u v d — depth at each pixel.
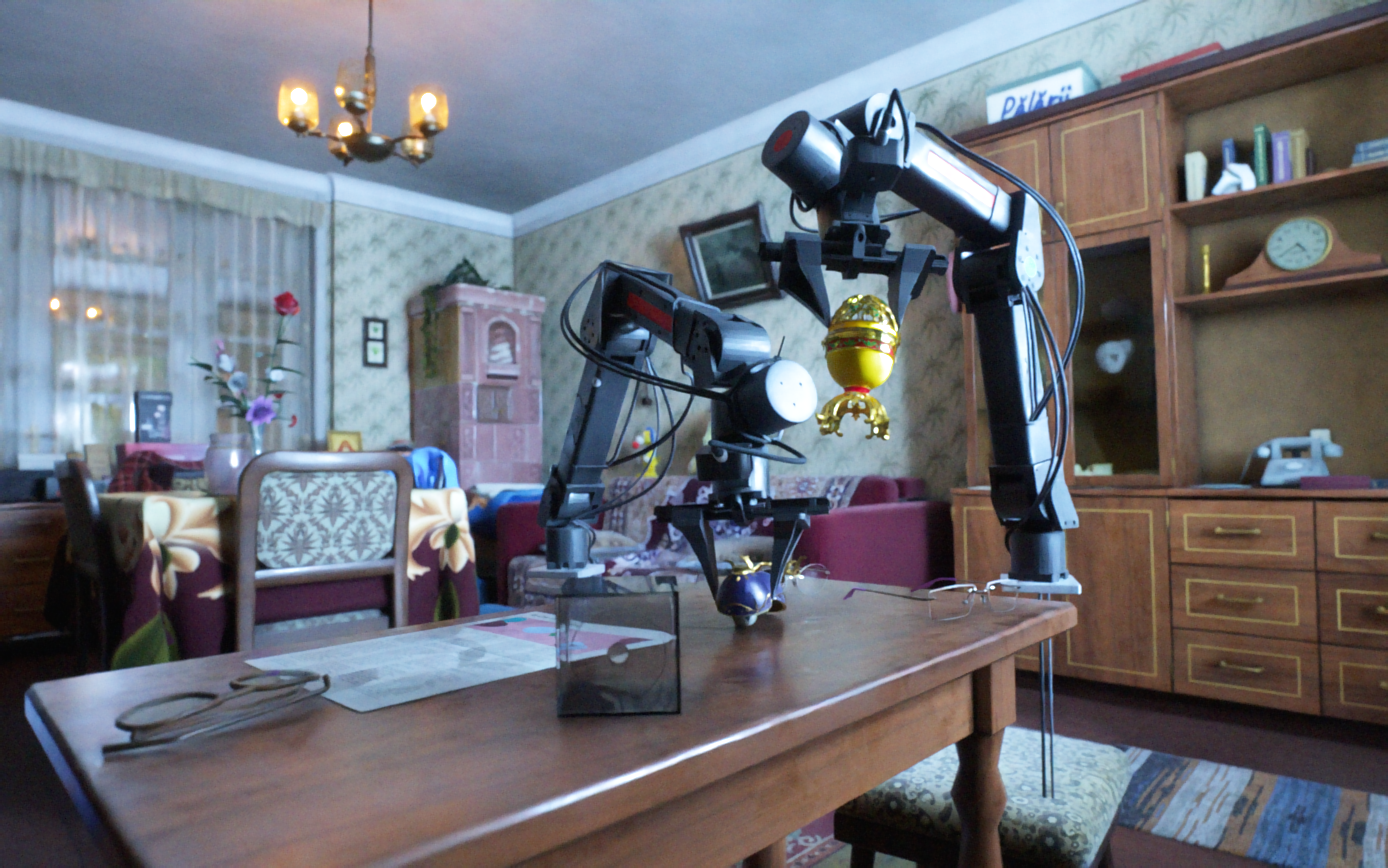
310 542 2.053
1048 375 2.944
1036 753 1.177
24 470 3.681
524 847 0.355
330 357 5.062
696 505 0.800
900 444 3.717
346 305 5.079
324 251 5.041
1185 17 2.902
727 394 0.768
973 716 0.822
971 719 0.818
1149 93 2.708
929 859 1.065
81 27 3.276
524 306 5.201
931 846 1.064
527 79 3.848
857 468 3.879
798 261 0.711
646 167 4.946
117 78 3.709
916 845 1.076
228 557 1.997
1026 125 2.993
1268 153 2.578
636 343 1.024
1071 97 2.919
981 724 0.819
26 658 3.630
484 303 4.992
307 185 4.992
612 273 0.976
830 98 4.002
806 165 0.728
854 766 0.664
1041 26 3.270
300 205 4.909
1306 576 2.292
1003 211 0.898
